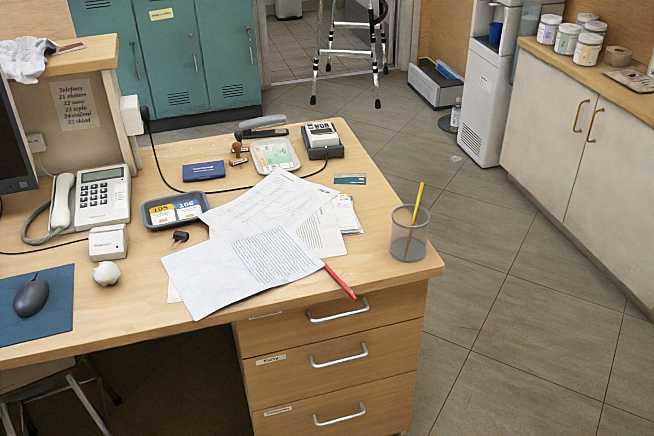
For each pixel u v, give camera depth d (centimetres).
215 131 328.6
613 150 195.2
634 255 194.3
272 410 135.1
